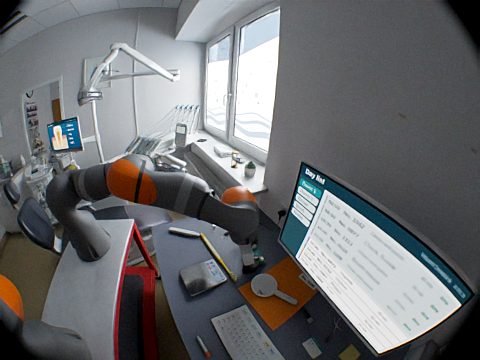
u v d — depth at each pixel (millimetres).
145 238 1323
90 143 1702
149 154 1051
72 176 462
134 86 1721
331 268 321
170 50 1728
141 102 1876
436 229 214
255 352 321
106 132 1780
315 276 371
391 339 105
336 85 481
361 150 459
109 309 371
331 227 327
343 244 293
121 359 334
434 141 218
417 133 267
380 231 212
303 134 682
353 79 414
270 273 644
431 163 237
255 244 762
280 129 804
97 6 761
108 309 369
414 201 298
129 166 410
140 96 1833
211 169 1835
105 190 465
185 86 2079
